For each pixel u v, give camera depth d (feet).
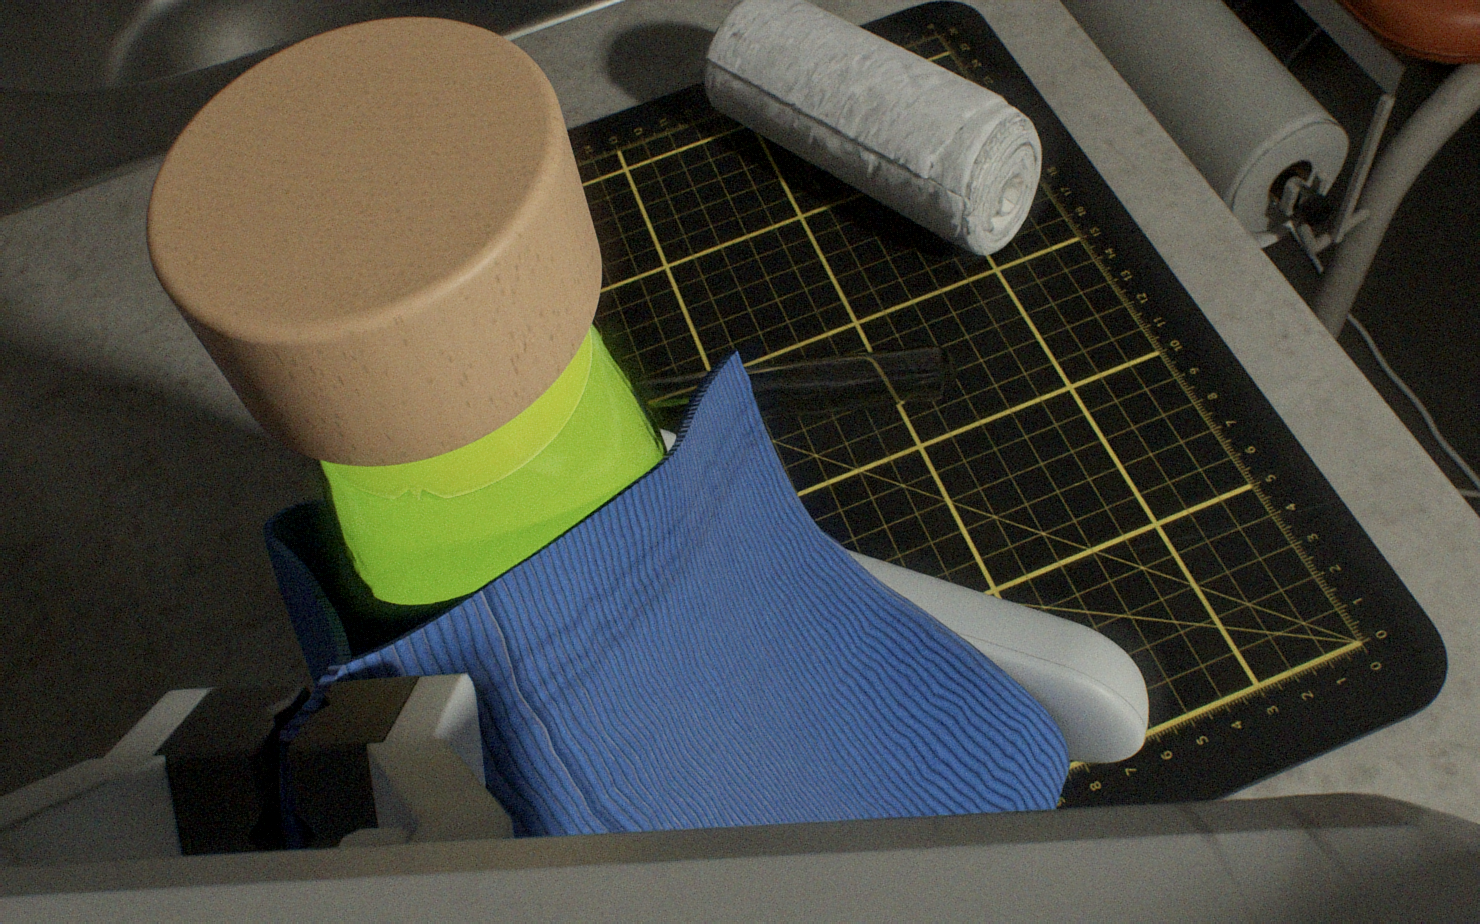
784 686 0.853
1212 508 1.141
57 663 1.224
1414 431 4.467
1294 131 3.293
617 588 0.663
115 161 1.618
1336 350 1.230
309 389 0.539
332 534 0.857
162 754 0.392
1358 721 1.018
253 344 0.520
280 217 0.549
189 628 1.226
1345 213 3.511
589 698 0.605
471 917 0.250
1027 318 1.287
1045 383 1.240
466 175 0.548
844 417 1.249
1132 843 0.259
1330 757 1.015
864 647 0.937
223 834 0.399
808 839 0.271
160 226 0.555
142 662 1.212
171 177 0.573
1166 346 1.245
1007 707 0.935
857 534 1.174
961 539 1.157
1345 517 1.119
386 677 0.471
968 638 0.956
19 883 0.274
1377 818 0.261
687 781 0.660
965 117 1.249
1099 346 1.256
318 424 0.561
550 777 0.552
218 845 0.400
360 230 0.538
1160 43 3.599
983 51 1.519
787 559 0.926
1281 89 3.348
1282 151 3.322
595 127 1.535
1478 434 4.427
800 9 1.378
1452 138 5.195
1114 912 0.239
